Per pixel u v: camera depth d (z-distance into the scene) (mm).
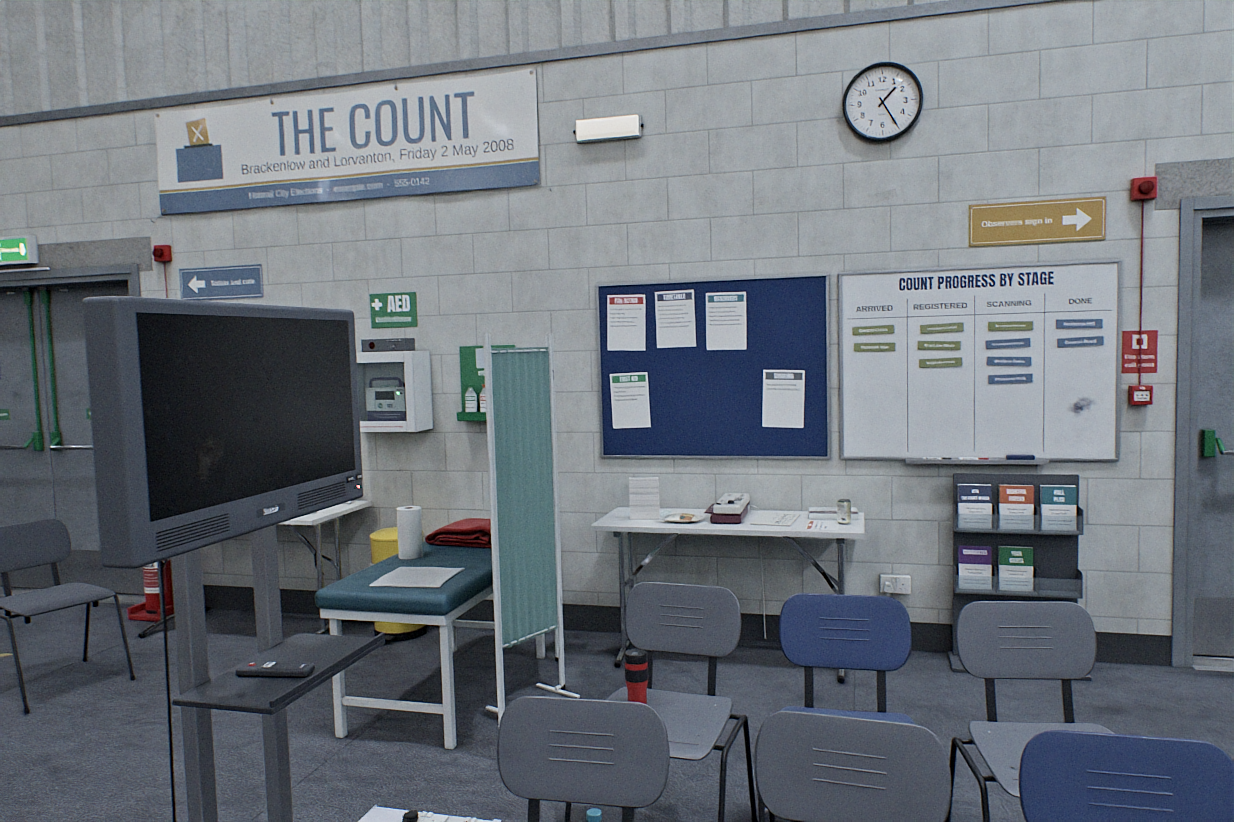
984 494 4228
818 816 1866
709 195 4573
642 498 4411
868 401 4433
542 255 4836
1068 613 2637
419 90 4932
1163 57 3990
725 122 4522
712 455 4663
